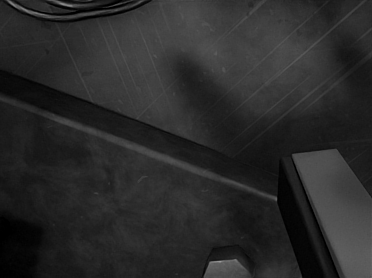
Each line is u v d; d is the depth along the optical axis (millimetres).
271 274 268
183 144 256
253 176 256
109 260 272
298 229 82
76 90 255
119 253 269
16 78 249
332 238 75
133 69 248
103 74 250
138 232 262
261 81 246
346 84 243
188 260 268
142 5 234
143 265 272
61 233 266
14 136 242
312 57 239
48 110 237
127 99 255
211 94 251
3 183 255
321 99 248
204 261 268
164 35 239
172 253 267
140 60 245
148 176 247
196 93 251
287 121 254
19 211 262
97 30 240
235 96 250
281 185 89
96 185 251
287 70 242
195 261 268
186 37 239
